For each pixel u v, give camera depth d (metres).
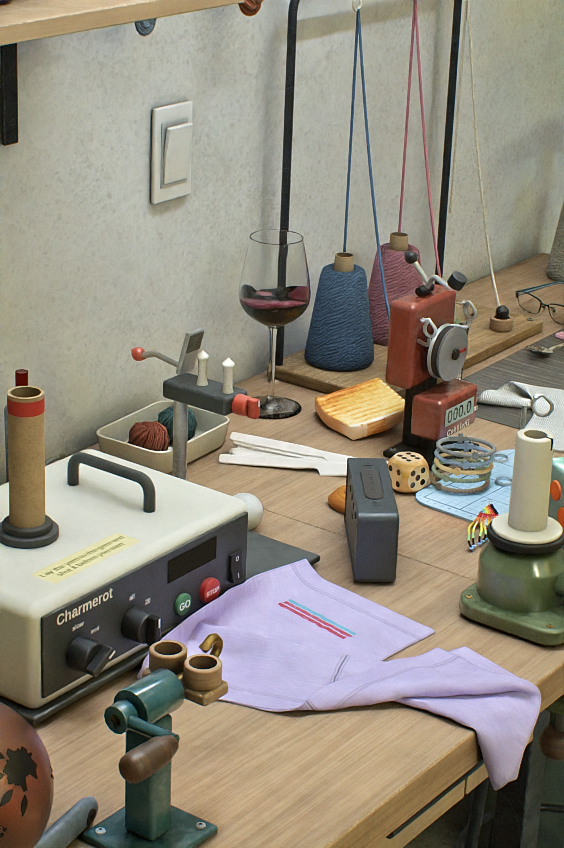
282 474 2.265
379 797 1.622
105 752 1.672
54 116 2.135
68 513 1.855
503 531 1.908
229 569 1.895
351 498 2.056
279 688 1.784
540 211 3.160
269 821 1.581
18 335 2.177
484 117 2.929
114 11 1.793
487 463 2.212
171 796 1.611
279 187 2.527
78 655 1.704
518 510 1.902
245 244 2.496
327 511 2.171
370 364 2.576
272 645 1.834
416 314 2.247
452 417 2.292
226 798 1.611
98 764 1.653
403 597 1.976
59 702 1.722
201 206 2.398
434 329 2.231
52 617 1.682
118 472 1.871
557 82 3.096
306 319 2.660
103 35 2.168
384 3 2.623
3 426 2.194
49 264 2.190
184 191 2.348
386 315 2.644
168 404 2.381
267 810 1.597
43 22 1.718
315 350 2.557
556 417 2.464
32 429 1.748
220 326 2.496
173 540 1.815
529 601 1.905
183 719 1.729
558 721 1.963
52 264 2.194
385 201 2.754
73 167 2.182
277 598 1.953
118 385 2.350
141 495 1.902
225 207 2.440
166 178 2.306
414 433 2.297
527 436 1.899
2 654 1.702
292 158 2.535
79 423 2.307
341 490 2.183
